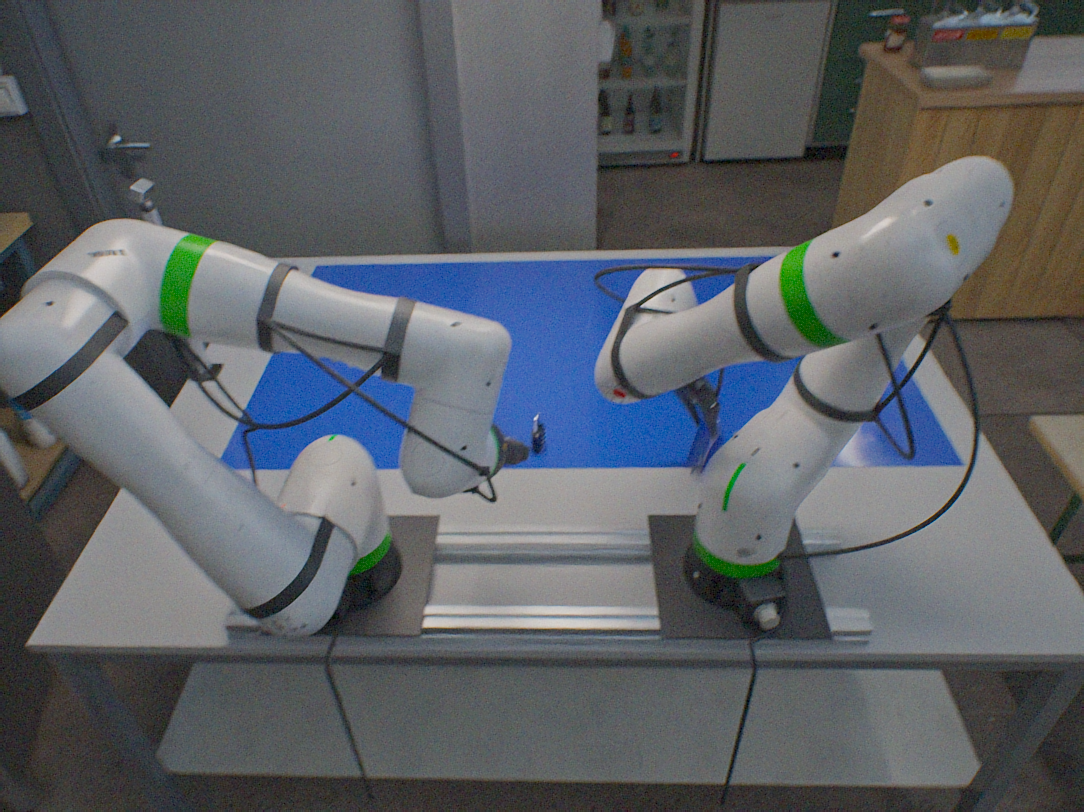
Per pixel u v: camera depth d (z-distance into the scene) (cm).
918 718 163.0
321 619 101.2
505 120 207.7
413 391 174.5
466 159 214.5
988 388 282.9
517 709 168.9
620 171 450.9
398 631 119.9
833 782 153.6
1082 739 181.4
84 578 137.0
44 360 79.1
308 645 124.2
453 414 95.8
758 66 415.4
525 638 121.9
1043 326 311.6
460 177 216.4
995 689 192.2
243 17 203.0
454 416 95.8
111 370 84.0
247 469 157.0
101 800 181.0
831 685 169.8
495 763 159.8
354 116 218.3
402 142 222.5
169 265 92.0
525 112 206.3
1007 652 117.5
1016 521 137.3
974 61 275.1
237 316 93.3
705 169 447.6
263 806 178.3
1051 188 278.8
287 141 223.1
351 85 213.1
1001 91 257.7
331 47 207.1
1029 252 294.4
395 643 123.8
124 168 228.6
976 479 145.7
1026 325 312.7
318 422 167.6
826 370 111.1
